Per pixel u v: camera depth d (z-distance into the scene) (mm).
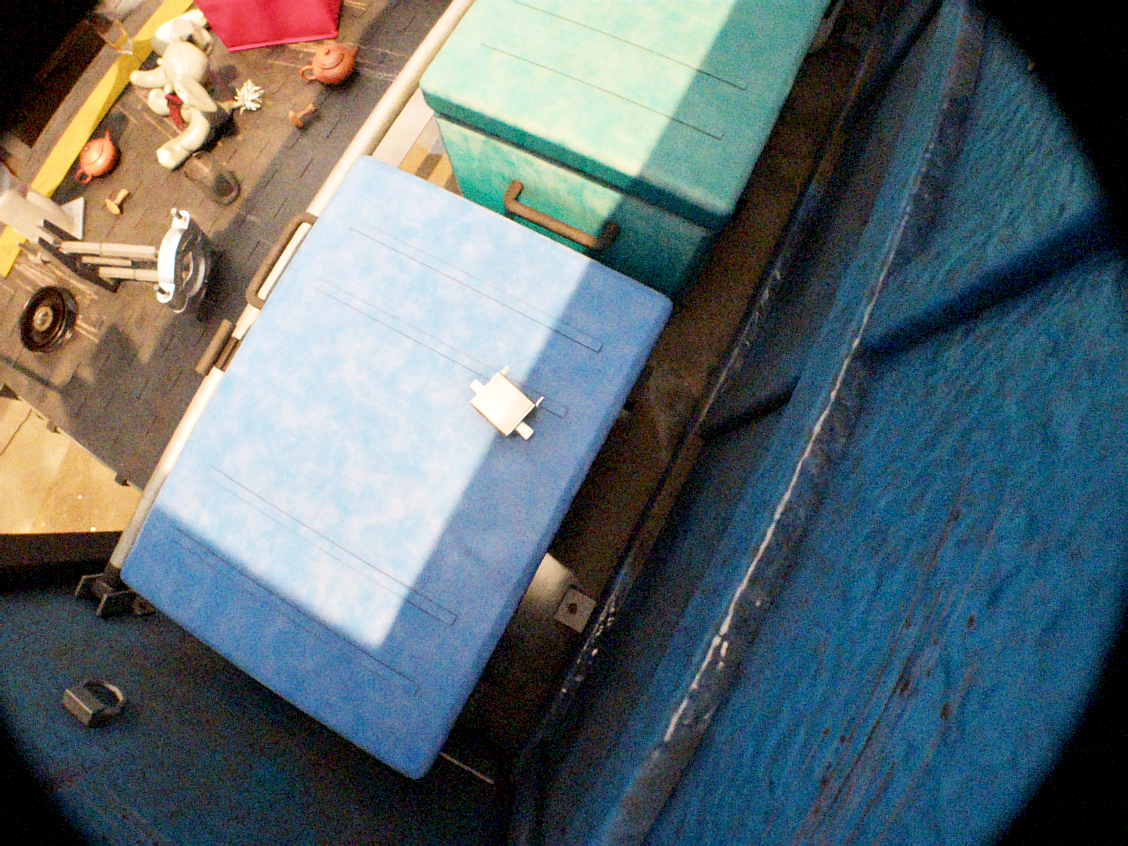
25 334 1000
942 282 264
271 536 555
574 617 892
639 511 922
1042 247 192
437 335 576
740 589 330
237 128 1066
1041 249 193
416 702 526
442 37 719
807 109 1012
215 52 1101
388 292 586
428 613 538
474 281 581
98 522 1723
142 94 1097
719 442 698
